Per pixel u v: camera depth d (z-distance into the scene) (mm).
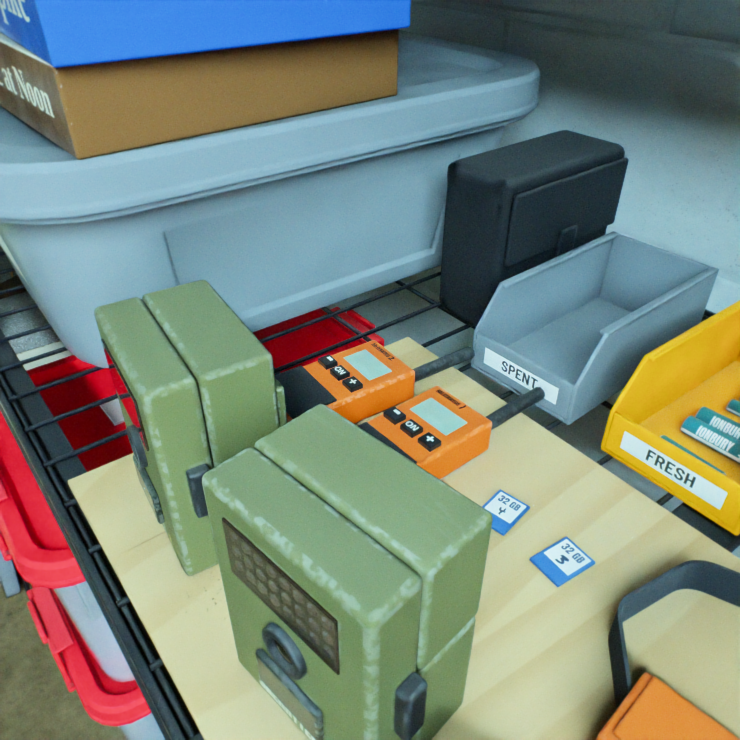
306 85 497
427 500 256
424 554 235
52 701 1558
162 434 327
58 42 374
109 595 394
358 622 218
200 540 379
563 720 327
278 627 275
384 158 588
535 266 576
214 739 320
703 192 668
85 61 386
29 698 1564
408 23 498
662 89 664
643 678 314
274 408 357
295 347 886
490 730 323
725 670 349
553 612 376
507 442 493
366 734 257
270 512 251
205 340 349
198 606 379
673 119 666
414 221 670
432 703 293
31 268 503
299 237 590
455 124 586
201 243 531
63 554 592
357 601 220
